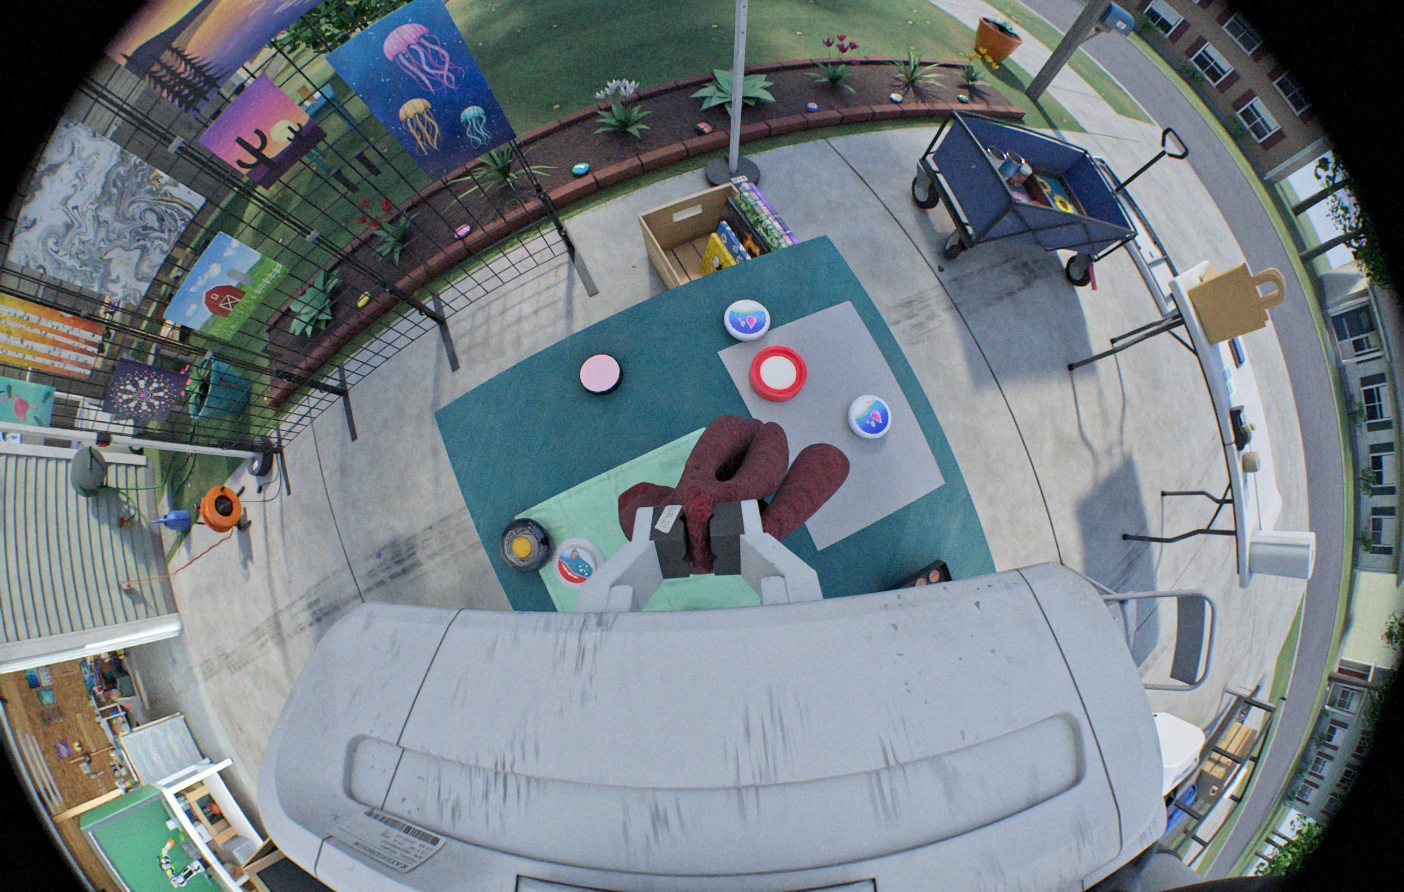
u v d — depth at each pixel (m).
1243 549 0.523
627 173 1.380
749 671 0.068
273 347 1.456
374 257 1.433
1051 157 0.934
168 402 0.640
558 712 0.064
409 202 1.408
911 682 0.061
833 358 0.607
